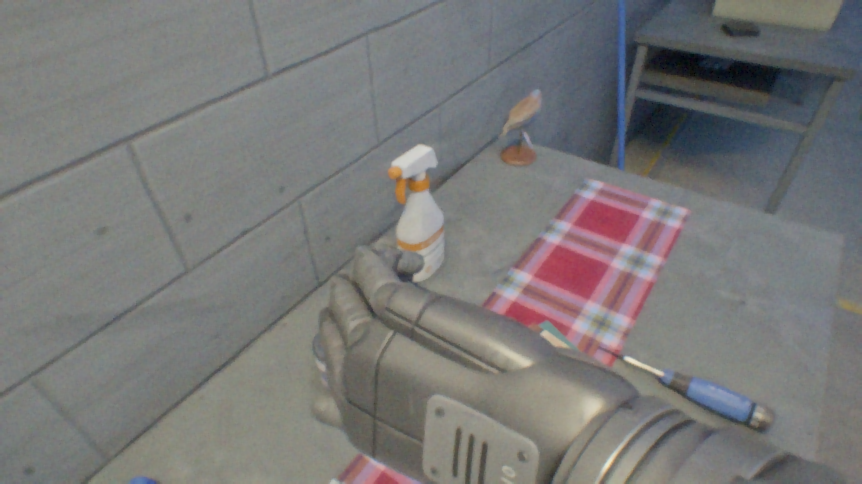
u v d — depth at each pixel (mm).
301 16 664
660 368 695
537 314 777
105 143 520
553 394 149
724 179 2499
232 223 696
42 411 570
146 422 700
